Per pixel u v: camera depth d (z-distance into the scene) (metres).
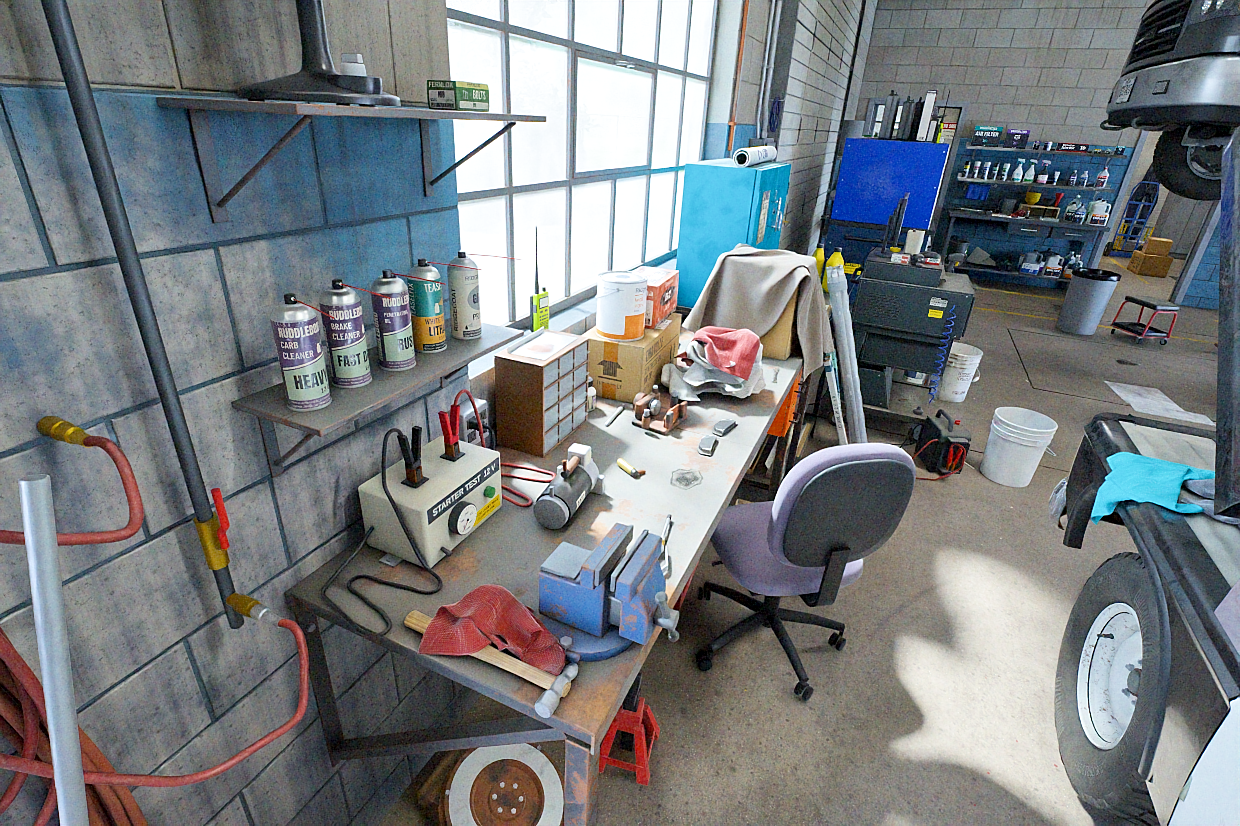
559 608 1.074
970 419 4.166
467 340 1.294
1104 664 1.890
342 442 1.216
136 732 0.957
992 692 2.116
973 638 2.342
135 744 0.960
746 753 1.868
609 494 1.508
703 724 1.952
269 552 1.114
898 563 2.731
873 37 7.863
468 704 1.943
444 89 1.093
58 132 0.709
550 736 0.991
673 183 2.921
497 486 1.394
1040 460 3.678
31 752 0.720
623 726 1.772
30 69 0.674
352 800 1.503
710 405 2.012
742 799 1.739
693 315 2.460
